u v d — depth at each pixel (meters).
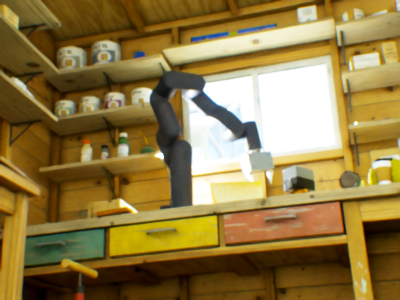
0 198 2.012
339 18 3.424
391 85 3.170
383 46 3.162
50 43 3.730
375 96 3.227
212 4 3.524
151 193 3.361
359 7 3.416
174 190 2.658
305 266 3.033
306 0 3.461
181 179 2.664
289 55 3.377
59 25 3.256
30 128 3.360
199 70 3.486
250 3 3.524
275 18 3.524
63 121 3.394
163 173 3.383
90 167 3.267
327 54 3.348
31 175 3.305
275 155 3.241
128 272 2.815
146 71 3.471
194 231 2.539
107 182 3.449
